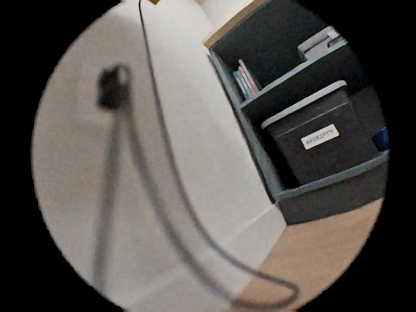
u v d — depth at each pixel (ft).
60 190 0.438
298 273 0.747
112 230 0.512
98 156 0.585
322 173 1.584
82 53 0.691
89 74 0.670
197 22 3.272
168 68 1.311
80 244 0.417
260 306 0.454
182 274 0.584
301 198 1.672
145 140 0.802
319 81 1.916
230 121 1.909
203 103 1.538
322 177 1.584
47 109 0.482
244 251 0.949
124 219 0.562
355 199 1.356
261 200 1.598
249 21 2.074
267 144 2.354
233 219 1.088
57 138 0.487
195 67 1.815
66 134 0.518
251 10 1.958
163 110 1.018
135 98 0.869
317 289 0.541
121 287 0.442
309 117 1.659
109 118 0.672
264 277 0.640
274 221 1.514
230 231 1.005
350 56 1.511
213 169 1.168
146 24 1.365
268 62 3.004
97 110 0.636
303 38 2.580
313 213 1.585
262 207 1.544
